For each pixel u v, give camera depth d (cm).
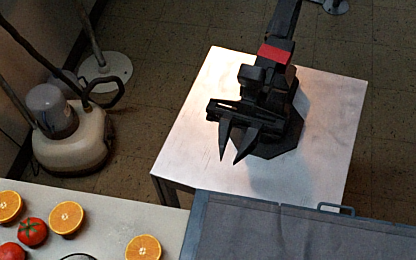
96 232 88.3
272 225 85.4
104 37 243.7
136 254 82.1
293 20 101.4
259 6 250.6
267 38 87.9
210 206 88.5
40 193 94.0
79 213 87.3
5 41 172.6
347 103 117.3
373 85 214.2
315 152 109.5
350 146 109.9
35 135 185.3
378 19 239.1
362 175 187.7
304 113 116.3
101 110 193.8
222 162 109.4
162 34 242.6
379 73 218.2
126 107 215.7
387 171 188.1
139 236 84.0
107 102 218.1
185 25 245.6
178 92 219.1
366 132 199.6
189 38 239.8
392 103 207.6
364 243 82.5
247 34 238.8
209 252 83.3
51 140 182.6
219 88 122.8
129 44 239.7
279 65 89.3
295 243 83.2
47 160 182.9
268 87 81.1
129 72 226.7
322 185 104.4
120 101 218.0
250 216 86.7
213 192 90.6
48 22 201.2
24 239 84.4
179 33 242.3
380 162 190.7
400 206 179.0
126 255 82.2
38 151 182.0
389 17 239.5
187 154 111.3
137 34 243.7
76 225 86.0
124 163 197.9
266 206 87.5
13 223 90.5
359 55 225.5
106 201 92.0
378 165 189.9
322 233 84.0
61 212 87.8
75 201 92.4
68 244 87.3
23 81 188.6
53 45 208.3
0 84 160.5
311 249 82.4
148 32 244.1
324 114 115.7
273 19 90.6
